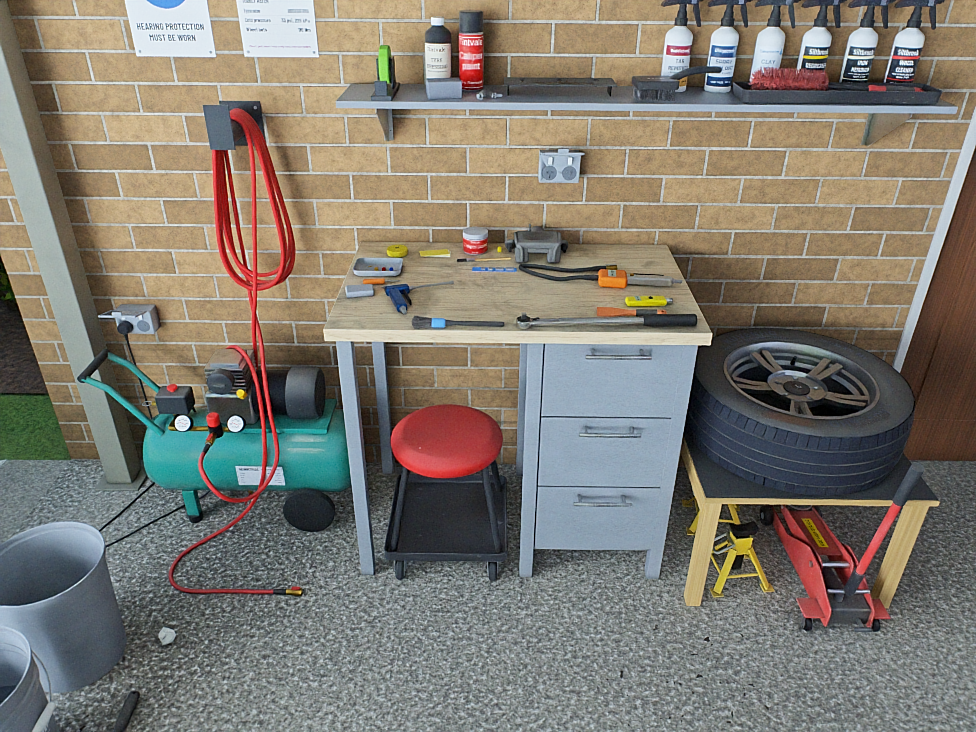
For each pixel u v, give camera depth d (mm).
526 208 2363
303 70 2162
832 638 2194
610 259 2304
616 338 1907
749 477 2101
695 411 2207
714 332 2579
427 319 1899
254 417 2420
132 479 2763
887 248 2417
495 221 2386
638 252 2353
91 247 2446
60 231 2288
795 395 2209
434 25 2023
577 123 2229
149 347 2634
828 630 2219
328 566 2424
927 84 2162
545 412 2068
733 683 2063
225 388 2306
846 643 2179
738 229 2390
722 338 2403
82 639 1964
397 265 2244
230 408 2399
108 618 2033
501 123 2232
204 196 2355
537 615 2259
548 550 2492
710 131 2236
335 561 2443
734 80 2163
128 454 2731
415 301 2044
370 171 2309
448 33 2028
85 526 2070
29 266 2483
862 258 2435
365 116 2226
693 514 2647
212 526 2579
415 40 2118
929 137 2238
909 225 2377
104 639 2029
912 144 2249
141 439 2838
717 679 2073
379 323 1932
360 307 2011
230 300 2538
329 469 2434
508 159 2286
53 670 1970
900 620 2252
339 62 2150
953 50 2116
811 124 2223
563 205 2357
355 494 2223
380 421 2704
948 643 2182
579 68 2151
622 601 2308
